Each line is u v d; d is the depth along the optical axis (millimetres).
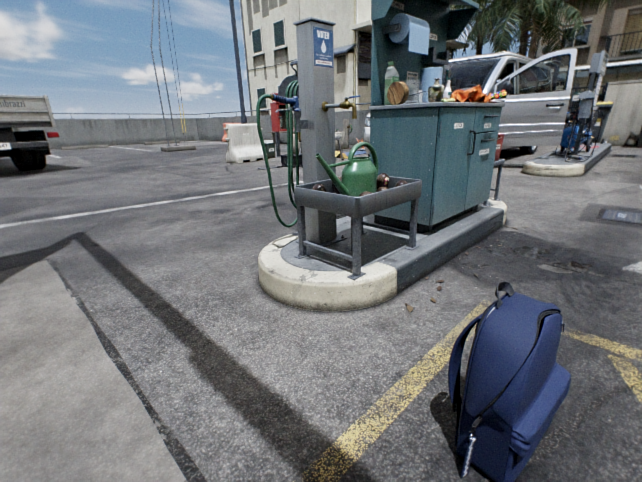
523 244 2359
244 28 19343
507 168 5671
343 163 1666
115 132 15429
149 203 3921
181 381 1203
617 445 932
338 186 1663
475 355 795
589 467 877
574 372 1193
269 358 1304
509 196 3749
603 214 2982
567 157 5533
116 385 1193
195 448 955
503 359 749
